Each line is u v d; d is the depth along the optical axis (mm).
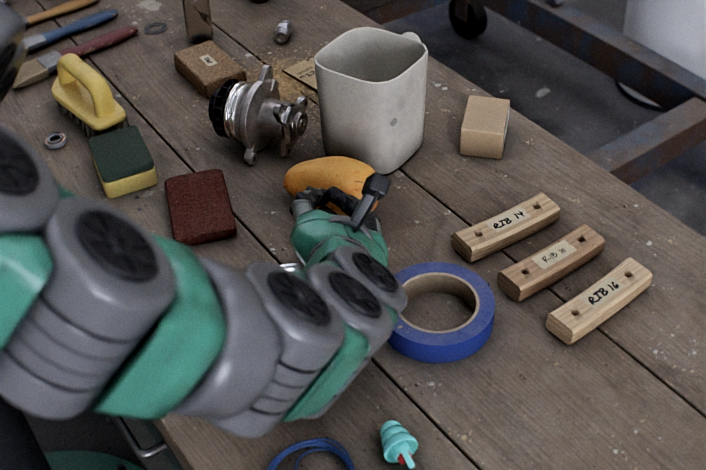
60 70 1148
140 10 1407
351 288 610
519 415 777
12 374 425
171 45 1310
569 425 766
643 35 2500
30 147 447
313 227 792
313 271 604
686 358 818
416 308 883
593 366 816
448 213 992
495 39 2954
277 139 1111
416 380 813
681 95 2236
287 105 1046
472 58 2859
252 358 493
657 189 2320
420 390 803
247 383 496
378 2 2575
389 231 972
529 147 1084
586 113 2603
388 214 994
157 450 884
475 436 762
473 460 744
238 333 484
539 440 755
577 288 896
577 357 826
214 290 487
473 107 1086
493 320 856
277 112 1018
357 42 1064
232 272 510
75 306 408
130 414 473
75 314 410
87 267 408
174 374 461
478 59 2854
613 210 989
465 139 1058
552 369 816
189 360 461
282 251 953
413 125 1041
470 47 2915
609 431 758
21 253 395
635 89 2371
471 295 869
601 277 907
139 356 444
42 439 1752
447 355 821
